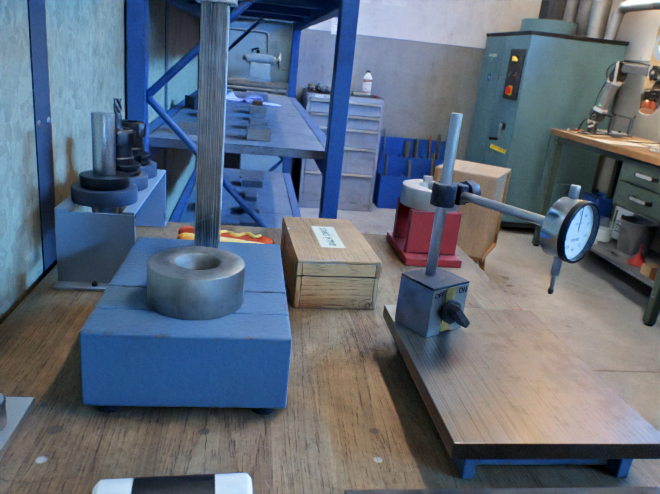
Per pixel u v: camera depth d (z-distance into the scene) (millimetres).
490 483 476
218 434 502
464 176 3102
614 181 4114
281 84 4252
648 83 3915
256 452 484
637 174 3079
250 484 397
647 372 2507
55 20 803
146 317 514
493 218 3278
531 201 4418
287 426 522
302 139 1564
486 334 641
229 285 525
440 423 481
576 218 507
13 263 705
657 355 2677
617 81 3532
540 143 4274
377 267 766
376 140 4493
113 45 1142
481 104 4810
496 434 465
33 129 745
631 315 3117
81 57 935
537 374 566
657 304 2954
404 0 4668
